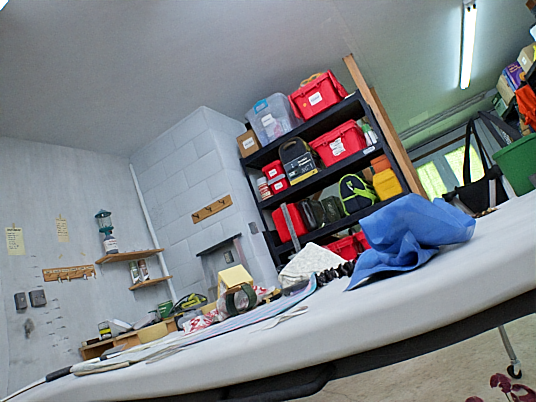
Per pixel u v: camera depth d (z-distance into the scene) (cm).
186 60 247.9
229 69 277.0
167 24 208.8
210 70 269.2
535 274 22.6
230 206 291.3
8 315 189.4
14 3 153.8
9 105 208.1
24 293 198.4
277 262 291.0
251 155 309.2
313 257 83.2
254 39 254.2
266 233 308.6
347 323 28.8
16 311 193.6
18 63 181.9
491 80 548.6
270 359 31.8
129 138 316.7
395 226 37.4
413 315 26.5
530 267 22.8
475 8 295.8
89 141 294.4
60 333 212.1
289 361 30.9
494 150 695.9
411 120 597.4
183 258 310.5
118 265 284.1
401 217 36.8
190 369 35.9
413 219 37.0
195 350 40.2
